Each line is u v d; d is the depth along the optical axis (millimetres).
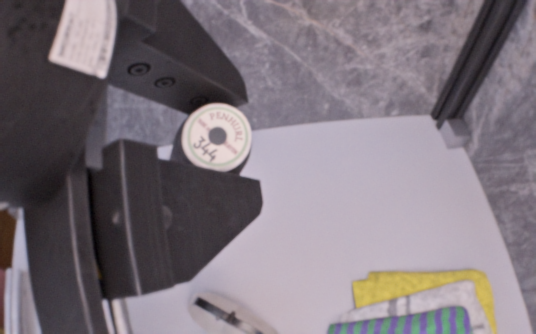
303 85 497
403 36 437
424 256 505
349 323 410
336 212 520
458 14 403
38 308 64
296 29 399
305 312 458
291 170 542
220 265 473
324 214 517
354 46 443
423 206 539
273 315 453
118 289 68
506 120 465
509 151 476
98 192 69
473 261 509
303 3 362
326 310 462
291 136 569
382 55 467
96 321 59
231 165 130
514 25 378
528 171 442
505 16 363
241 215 129
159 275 73
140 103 441
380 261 496
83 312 57
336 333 409
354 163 558
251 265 477
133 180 70
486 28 395
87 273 60
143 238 70
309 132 575
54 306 61
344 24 404
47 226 61
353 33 421
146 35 80
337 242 502
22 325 383
